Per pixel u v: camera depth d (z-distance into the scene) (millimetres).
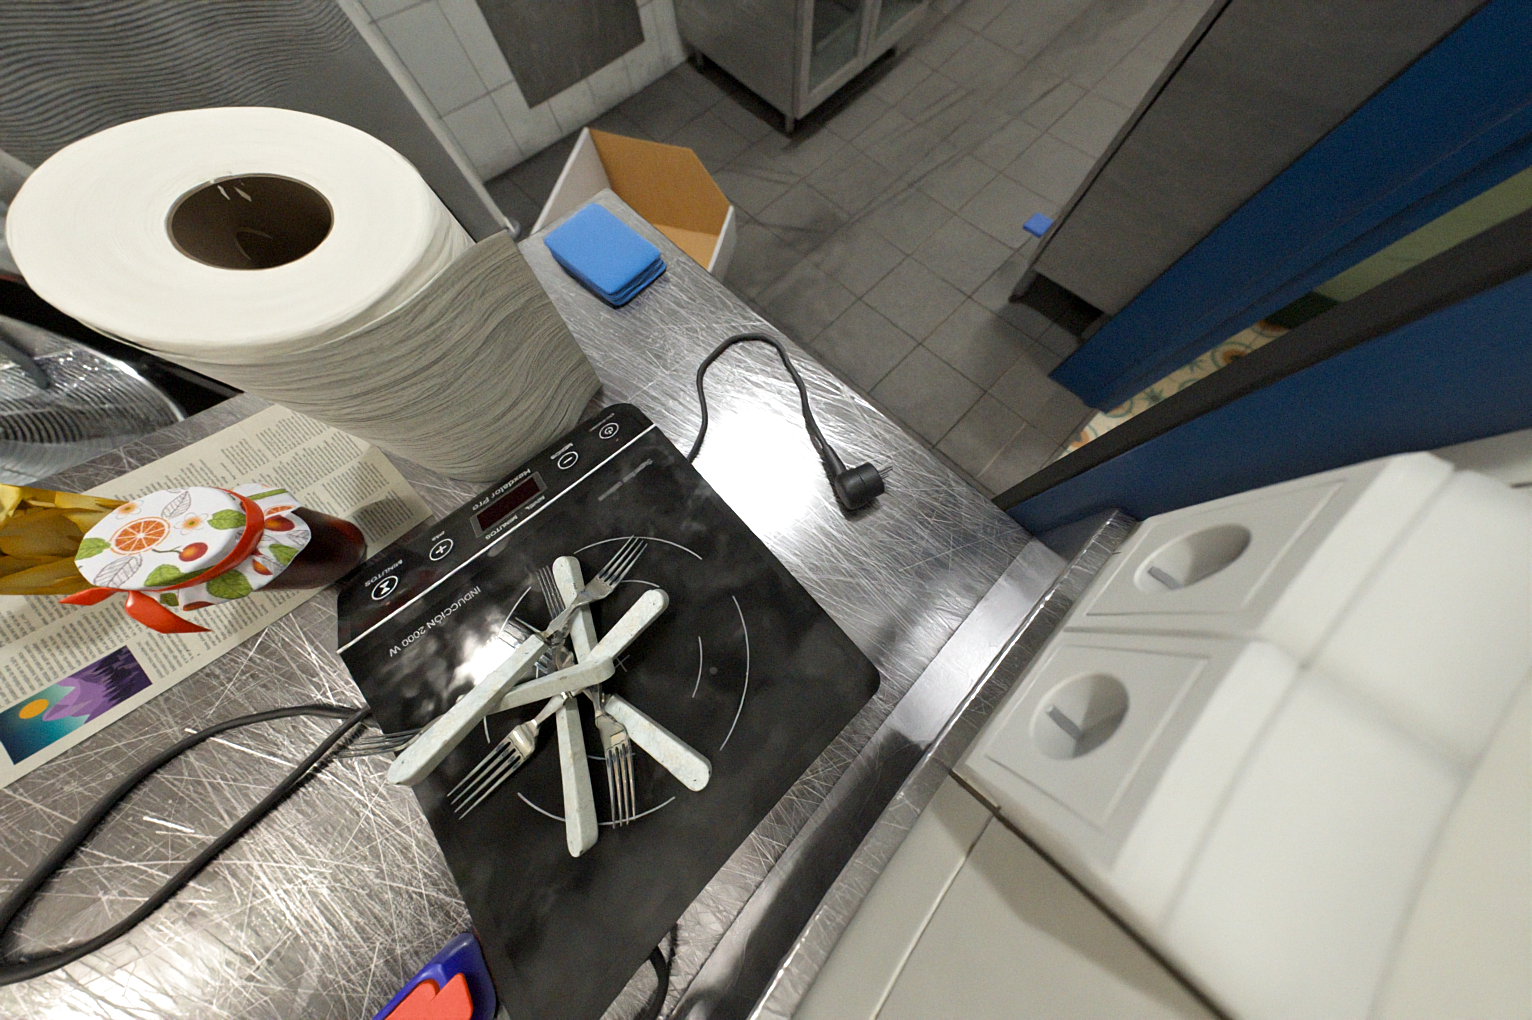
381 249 259
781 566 333
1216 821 114
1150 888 109
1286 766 118
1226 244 964
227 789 346
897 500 416
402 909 320
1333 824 114
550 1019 254
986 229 1676
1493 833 111
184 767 351
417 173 281
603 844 276
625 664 310
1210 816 115
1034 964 153
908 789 252
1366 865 112
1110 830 118
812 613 321
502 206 1720
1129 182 1127
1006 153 1804
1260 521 163
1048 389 1439
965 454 1362
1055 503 363
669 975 305
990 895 181
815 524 408
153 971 318
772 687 304
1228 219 940
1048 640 284
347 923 319
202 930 322
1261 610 134
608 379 463
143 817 343
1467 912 106
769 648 313
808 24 1496
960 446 1371
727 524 345
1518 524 138
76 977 320
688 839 276
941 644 372
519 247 524
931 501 415
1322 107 911
